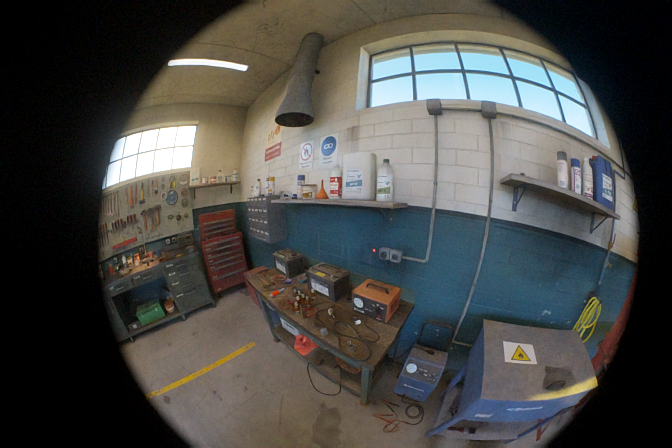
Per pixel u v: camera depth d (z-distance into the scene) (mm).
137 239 690
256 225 1643
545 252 587
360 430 675
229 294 2066
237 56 585
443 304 995
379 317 883
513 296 735
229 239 1950
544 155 472
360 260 1258
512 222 684
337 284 1071
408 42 662
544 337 457
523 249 670
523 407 217
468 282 884
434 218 918
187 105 838
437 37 520
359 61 833
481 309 861
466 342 944
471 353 726
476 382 449
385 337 791
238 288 2283
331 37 761
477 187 750
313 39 689
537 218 591
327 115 1113
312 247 1515
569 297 482
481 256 796
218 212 1831
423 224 960
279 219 1576
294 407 789
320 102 1114
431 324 1066
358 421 754
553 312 562
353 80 915
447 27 379
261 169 1787
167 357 529
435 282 994
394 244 1088
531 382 270
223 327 1398
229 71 767
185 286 1261
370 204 839
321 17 436
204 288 1538
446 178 828
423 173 888
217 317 1515
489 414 305
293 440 492
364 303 923
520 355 429
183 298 1214
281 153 1507
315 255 1517
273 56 855
